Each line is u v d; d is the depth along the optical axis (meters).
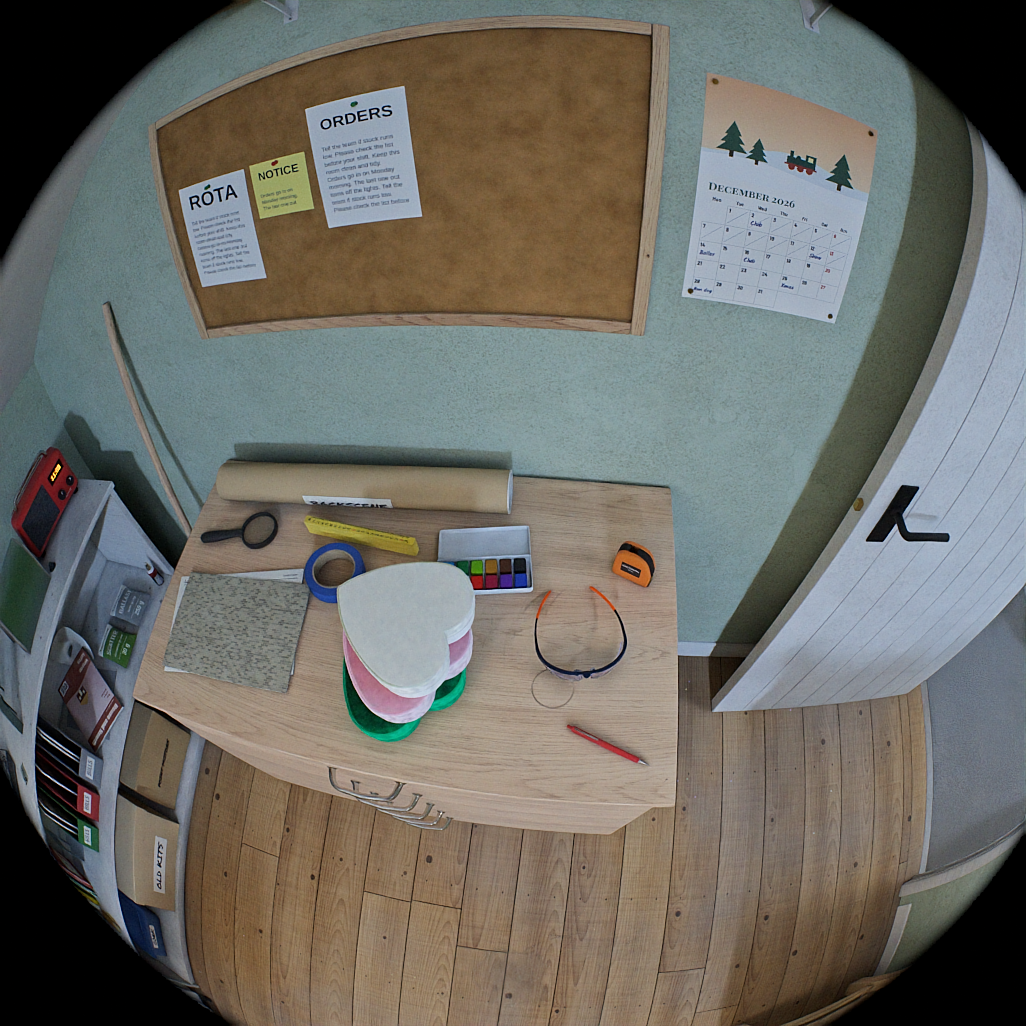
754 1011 0.878
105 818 0.857
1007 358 0.480
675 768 0.750
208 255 0.719
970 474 0.671
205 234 0.684
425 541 1.008
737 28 0.387
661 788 0.732
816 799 1.359
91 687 1.073
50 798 0.736
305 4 0.362
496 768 0.760
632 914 1.201
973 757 1.304
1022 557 0.840
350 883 1.251
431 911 1.214
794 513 1.108
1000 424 0.577
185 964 0.817
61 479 0.952
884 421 0.866
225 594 0.929
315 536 1.017
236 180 0.610
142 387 0.989
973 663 1.551
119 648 1.164
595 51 0.460
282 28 0.396
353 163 0.608
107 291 0.764
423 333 0.860
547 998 1.026
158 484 1.286
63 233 0.600
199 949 0.950
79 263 0.686
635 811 0.858
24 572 0.762
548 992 1.041
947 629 1.118
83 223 0.604
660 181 0.597
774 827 1.324
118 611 1.234
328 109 0.532
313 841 1.324
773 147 0.532
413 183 0.636
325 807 1.397
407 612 0.753
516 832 1.374
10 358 0.675
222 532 1.005
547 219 0.671
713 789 1.424
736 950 1.075
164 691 0.805
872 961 0.857
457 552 0.990
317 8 0.378
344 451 1.109
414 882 1.270
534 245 0.706
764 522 1.144
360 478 1.000
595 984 1.054
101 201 0.578
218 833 1.291
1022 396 0.518
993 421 0.575
